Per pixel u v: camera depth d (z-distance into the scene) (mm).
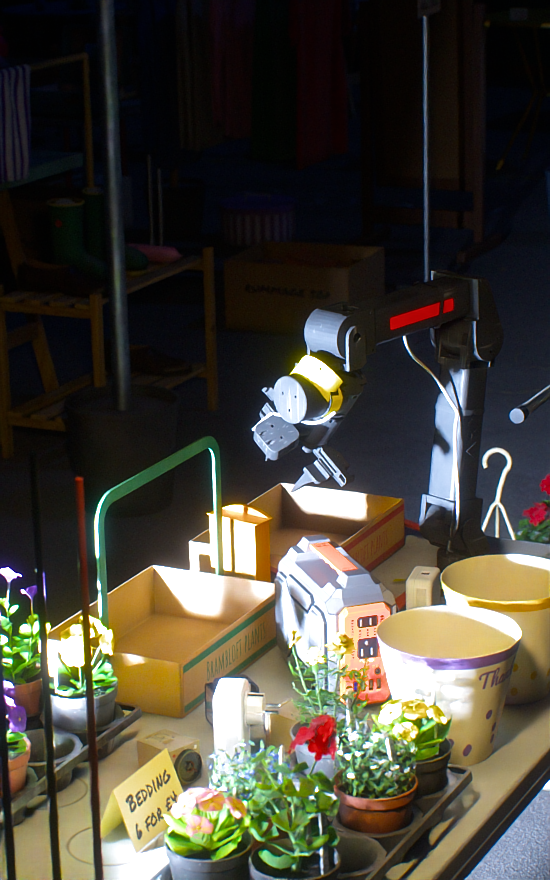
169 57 8132
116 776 2594
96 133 12085
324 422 2859
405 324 2878
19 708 2454
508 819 2517
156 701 2755
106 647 2601
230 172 10729
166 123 8149
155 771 2468
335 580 2773
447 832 2428
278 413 2843
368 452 6193
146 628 3033
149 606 3071
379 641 2581
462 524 3012
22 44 15947
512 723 2701
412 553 3305
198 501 5820
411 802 2351
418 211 8764
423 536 3060
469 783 2462
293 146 8097
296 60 7739
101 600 2741
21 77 6194
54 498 5886
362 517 3357
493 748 2634
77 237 6185
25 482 6031
